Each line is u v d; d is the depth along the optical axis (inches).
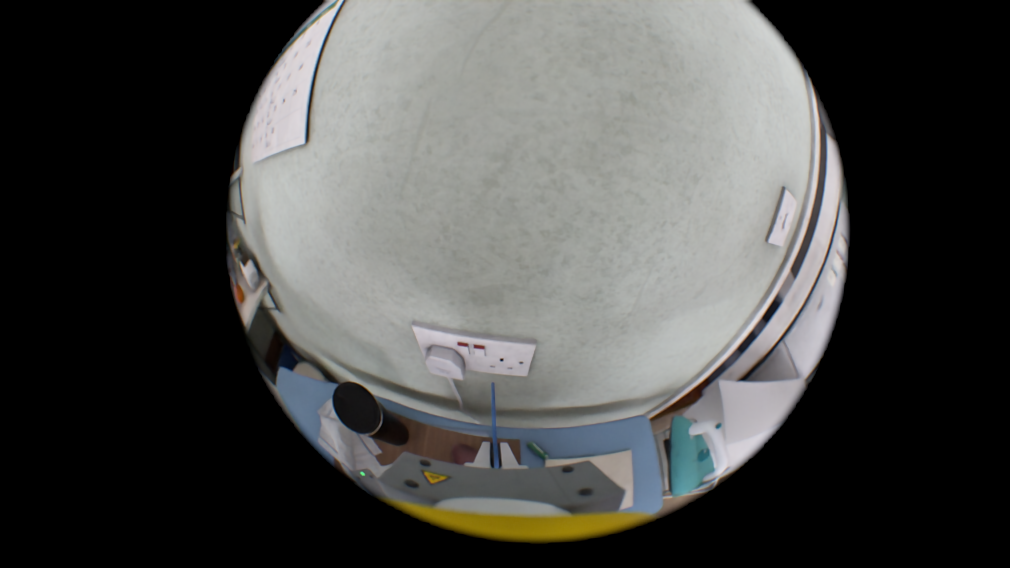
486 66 4.68
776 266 9.13
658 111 5.28
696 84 4.70
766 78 3.62
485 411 15.64
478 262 7.46
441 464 2.23
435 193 6.28
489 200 6.47
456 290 8.04
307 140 4.67
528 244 7.19
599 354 10.58
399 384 13.77
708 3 2.49
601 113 5.39
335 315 9.43
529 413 15.77
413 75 4.54
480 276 7.74
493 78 4.87
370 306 8.68
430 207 6.48
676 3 3.08
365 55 3.77
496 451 4.12
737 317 11.12
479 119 5.38
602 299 8.50
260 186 4.64
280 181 5.07
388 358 11.27
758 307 10.86
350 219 6.48
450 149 5.71
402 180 6.01
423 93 4.86
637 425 12.55
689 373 14.95
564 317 8.89
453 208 6.53
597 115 5.42
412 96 4.85
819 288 13.54
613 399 15.11
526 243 7.17
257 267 8.13
